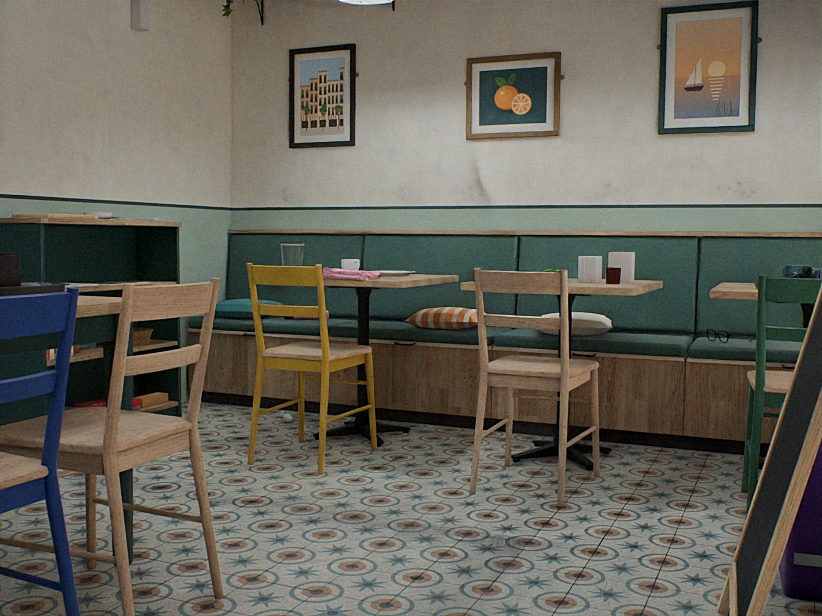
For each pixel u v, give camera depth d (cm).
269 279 347.5
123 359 191.1
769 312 403.7
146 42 453.1
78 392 418.3
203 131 500.0
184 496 313.8
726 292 311.4
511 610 219.3
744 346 378.2
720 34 411.3
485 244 459.2
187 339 494.6
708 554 259.4
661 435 395.0
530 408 414.6
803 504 223.9
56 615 213.1
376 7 481.7
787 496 162.2
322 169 502.1
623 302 430.4
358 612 217.4
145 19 442.2
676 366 386.4
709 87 415.0
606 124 436.4
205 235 505.8
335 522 286.9
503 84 455.2
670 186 426.2
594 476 344.5
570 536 274.9
